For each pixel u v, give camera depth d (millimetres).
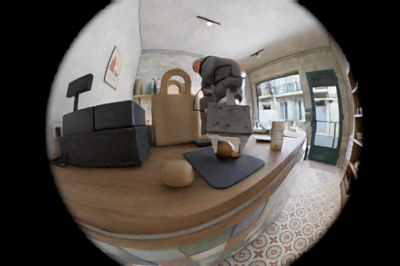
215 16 826
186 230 77
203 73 280
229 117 238
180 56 1927
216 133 241
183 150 336
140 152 198
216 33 1307
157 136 374
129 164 176
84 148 107
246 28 1029
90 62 207
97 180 90
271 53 1641
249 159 215
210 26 1101
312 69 949
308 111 1343
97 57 261
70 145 73
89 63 201
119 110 172
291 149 237
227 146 231
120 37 434
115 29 258
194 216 81
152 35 1103
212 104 255
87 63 179
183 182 121
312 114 1276
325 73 619
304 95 1416
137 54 1265
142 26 755
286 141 342
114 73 637
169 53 1793
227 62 242
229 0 411
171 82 482
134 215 60
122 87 974
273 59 1887
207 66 255
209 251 96
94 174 102
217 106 251
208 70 256
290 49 1153
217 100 283
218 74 256
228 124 233
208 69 255
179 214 78
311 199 441
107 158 147
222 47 1805
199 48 1854
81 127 110
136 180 134
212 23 1015
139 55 1411
